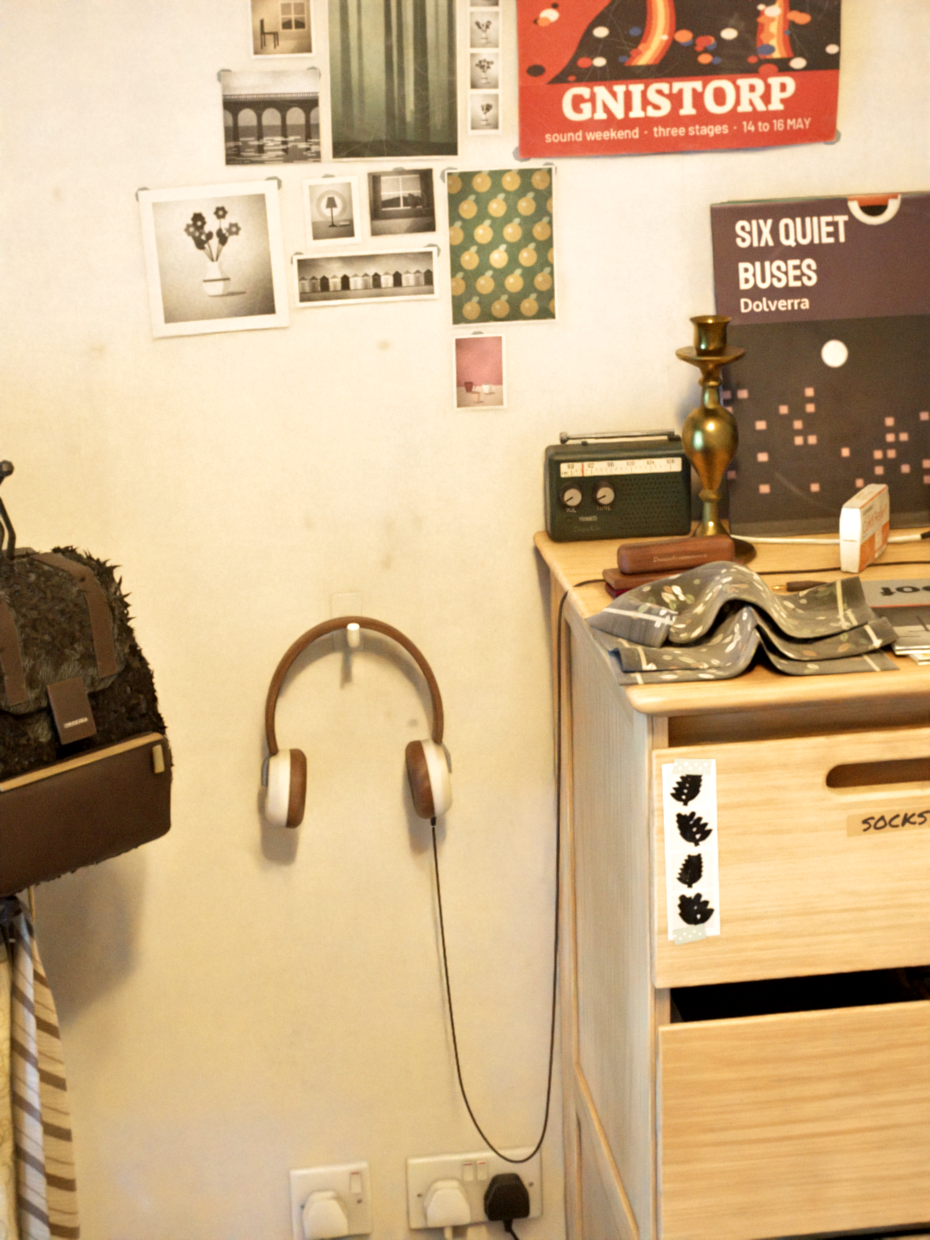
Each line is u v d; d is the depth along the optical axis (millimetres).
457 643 2178
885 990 2080
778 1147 1793
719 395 1979
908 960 1775
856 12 2042
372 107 2012
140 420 2075
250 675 2162
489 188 2046
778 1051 1767
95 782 1797
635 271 2089
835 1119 1792
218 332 2059
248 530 2119
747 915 1745
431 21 1996
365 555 2140
